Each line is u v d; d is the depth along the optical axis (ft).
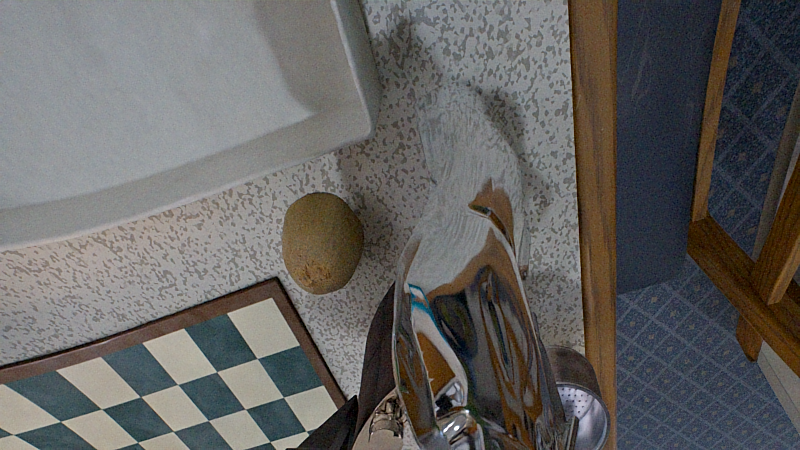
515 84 0.896
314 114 0.911
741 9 3.033
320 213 0.988
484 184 0.752
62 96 0.909
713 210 3.793
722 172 3.612
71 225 0.921
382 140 0.953
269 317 1.190
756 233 3.923
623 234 2.081
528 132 0.947
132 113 0.916
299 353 1.262
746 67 3.211
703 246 2.137
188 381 1.319
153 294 1.170
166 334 1.220
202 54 0.856
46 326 1.228
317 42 0.842
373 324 1.173
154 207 0.873
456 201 0.709
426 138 0.781
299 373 1.306
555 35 0.850
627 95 1.740
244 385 1.331
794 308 1.813
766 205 3.770
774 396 5.069
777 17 3.079
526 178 1.002
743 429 5.384
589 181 1.007
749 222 3.863
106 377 1.306
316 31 0.833
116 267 1.125
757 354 4.261
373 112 0.798
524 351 0.575
